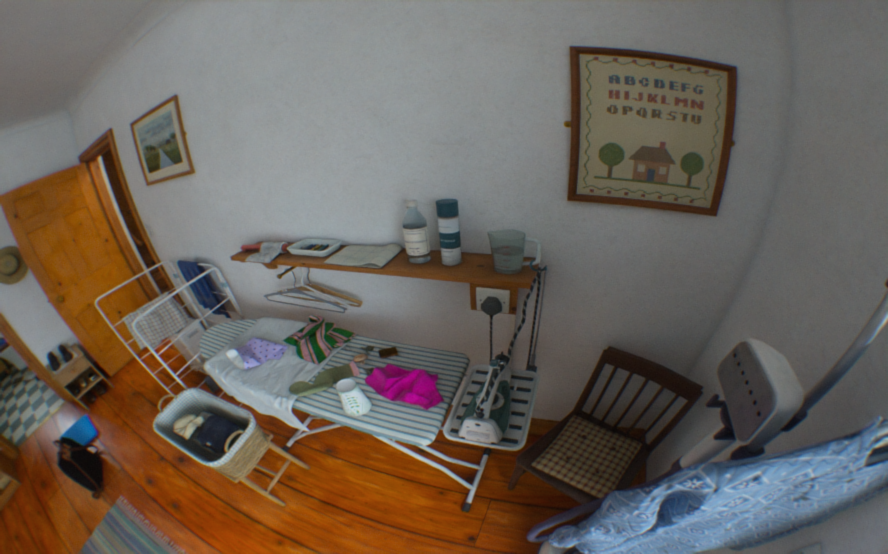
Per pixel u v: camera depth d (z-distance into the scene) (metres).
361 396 0.773
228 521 0.966
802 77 0.342
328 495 1.194
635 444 0.935
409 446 1.481
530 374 0.911
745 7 0.313
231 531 0.918
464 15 0.556
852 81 0.203
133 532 0.713
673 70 0.503
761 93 0.448
